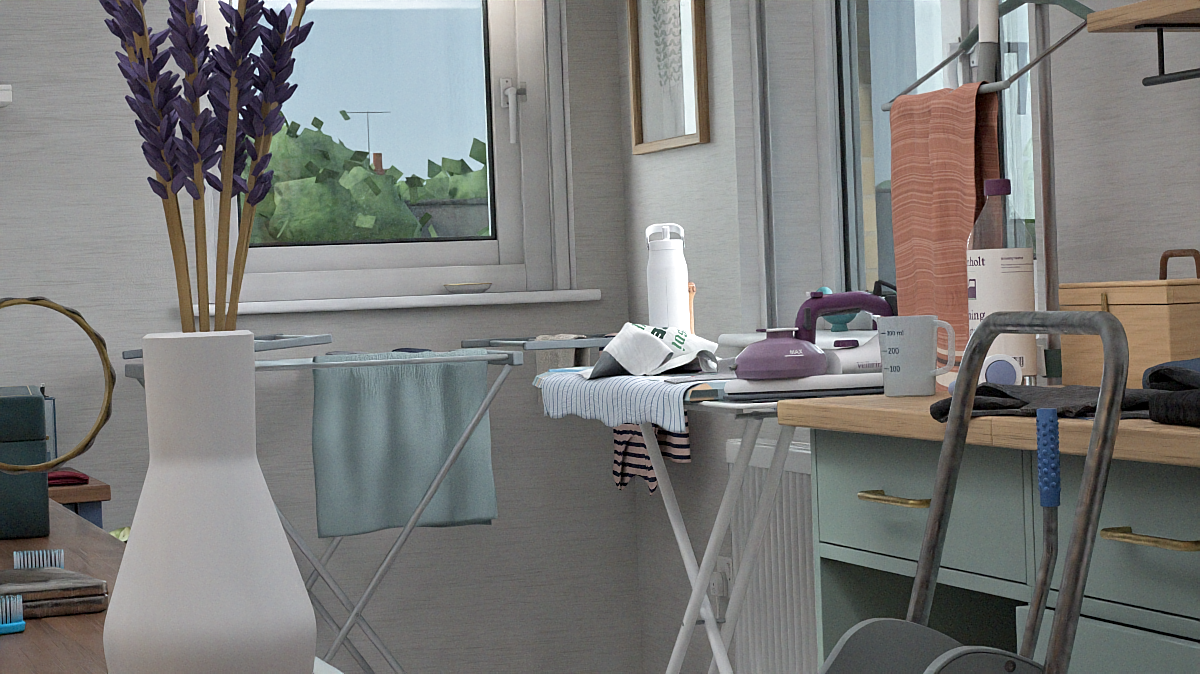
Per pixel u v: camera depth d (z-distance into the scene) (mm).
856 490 3157
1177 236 3565
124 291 5457
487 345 5602
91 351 5436
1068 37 3454
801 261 5187
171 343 821
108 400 1014
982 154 3538
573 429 5772
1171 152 3571
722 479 5289
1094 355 3288
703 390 3925
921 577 2495
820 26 5151
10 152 5381
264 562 821
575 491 5774
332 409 5094
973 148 3495
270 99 836
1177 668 2417
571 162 5769
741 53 5143
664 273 4623
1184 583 2437
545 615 5754
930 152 3576
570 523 5771
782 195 5173
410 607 5657
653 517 5708
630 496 5815
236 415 827
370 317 5625
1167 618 2470
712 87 5248
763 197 5155
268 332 5554
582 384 4417
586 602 5784
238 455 828
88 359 5435
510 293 5691
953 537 2905
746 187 5148
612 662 5804
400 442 5129
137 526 827
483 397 5186
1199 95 3496
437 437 5169
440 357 5104
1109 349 2211
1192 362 2915
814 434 3275
